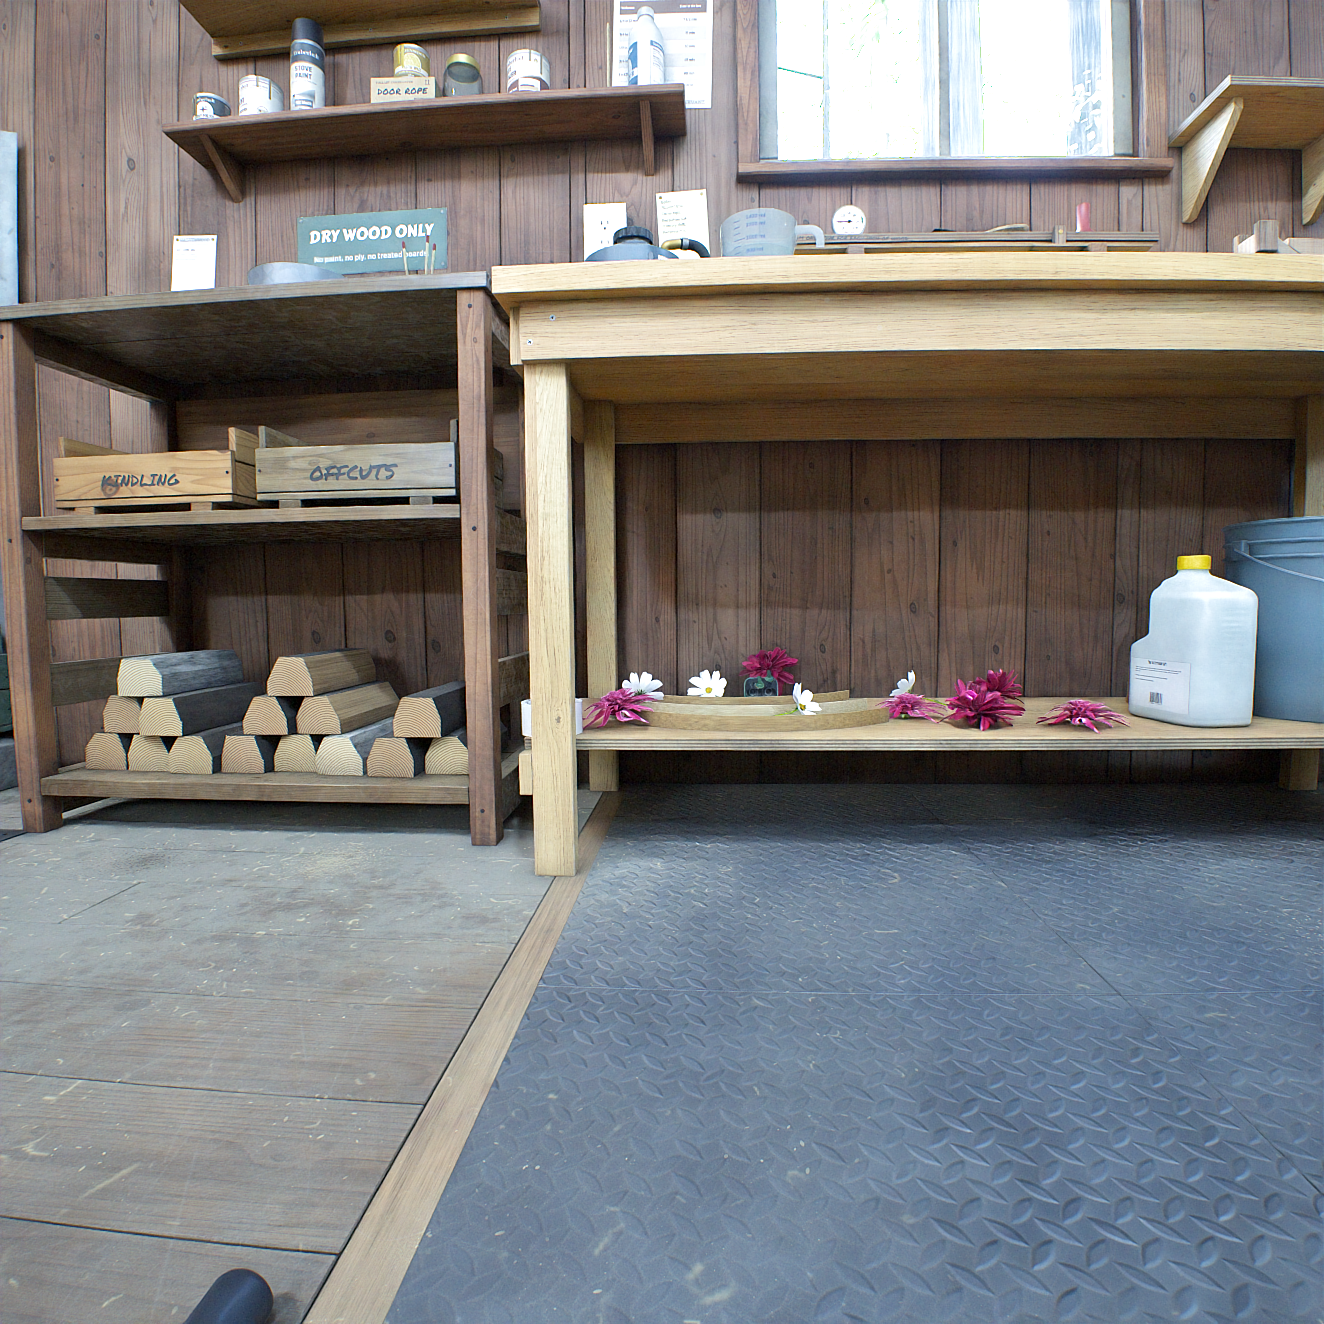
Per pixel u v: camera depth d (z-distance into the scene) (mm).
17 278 1568
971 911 921
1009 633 1528
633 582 1566
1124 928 861
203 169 1550
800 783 1578
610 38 1480
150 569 1627
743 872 1070
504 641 1592
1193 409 1440
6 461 1192
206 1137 525
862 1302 397
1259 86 1235
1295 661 1133
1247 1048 616
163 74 1538
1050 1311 386
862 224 1292
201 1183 480
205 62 1531
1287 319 923
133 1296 393
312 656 1296
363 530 1333
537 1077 603
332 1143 523
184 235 1564
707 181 1492
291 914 925
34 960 787
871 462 1518
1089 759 1538
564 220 1515
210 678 1409
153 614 1530
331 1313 389
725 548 1549
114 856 1132
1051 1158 501
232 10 1433
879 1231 445
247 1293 366
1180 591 1115
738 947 836
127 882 1024
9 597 1210
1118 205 1452
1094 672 1524
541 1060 627
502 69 1497
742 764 1582
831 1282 410
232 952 819
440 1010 705
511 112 1401
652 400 1484
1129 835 1203
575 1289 408
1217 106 1296
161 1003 708
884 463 1516
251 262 1560
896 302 952
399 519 1169
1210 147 1341
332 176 1535
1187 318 931
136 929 873
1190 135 1388
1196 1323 372
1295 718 1140
